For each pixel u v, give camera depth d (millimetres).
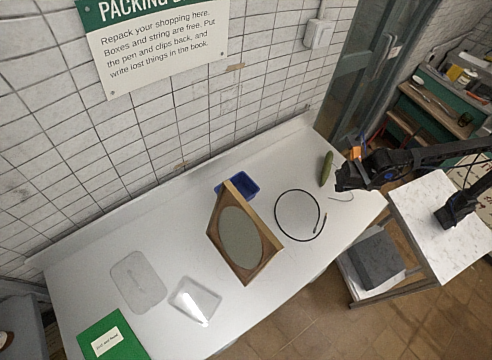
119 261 698
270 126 970
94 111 463
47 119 398
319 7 624
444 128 1748
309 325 1360
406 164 580
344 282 1528
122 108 507
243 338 1299
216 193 809
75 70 374
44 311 876
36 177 461
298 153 1000
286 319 1379
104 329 565
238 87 696
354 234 814
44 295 725
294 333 1329
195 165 848
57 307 588
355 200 894
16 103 338
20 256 578
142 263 705
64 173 512
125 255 712
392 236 1741
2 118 338
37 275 685
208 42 513
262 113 869
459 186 1583
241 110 784
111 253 709
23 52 299
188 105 630
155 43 438
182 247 748
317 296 1470
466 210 763
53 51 325
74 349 535
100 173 595
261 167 945
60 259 664
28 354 573
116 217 716
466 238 861
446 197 982
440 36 1561
